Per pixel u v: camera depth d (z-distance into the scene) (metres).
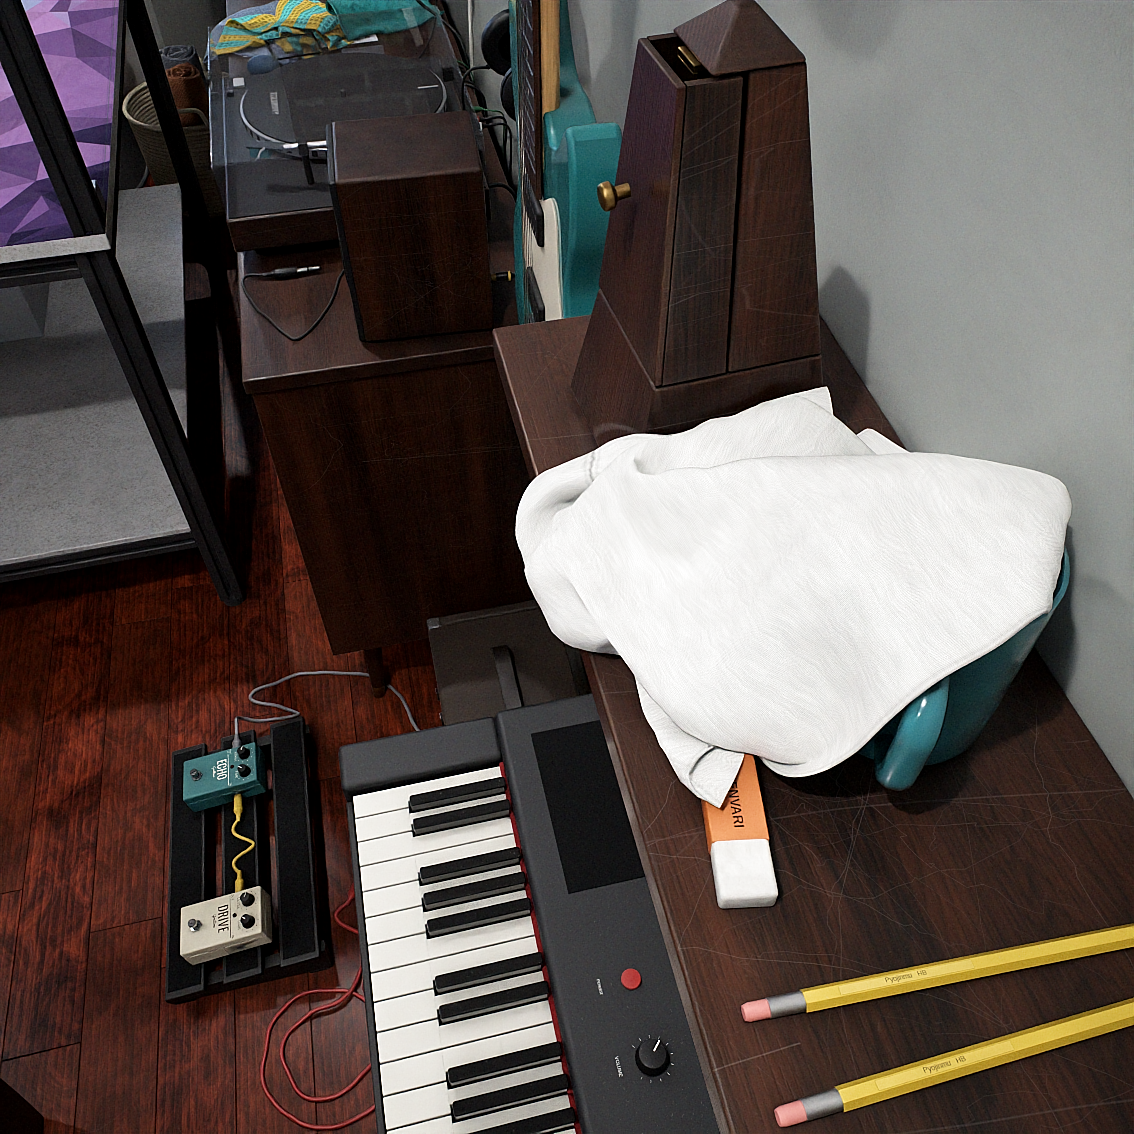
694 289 0.448
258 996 1.542
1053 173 0.407
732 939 0.386
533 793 0.933
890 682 0.358
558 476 0.499
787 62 0.399
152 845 1.699
